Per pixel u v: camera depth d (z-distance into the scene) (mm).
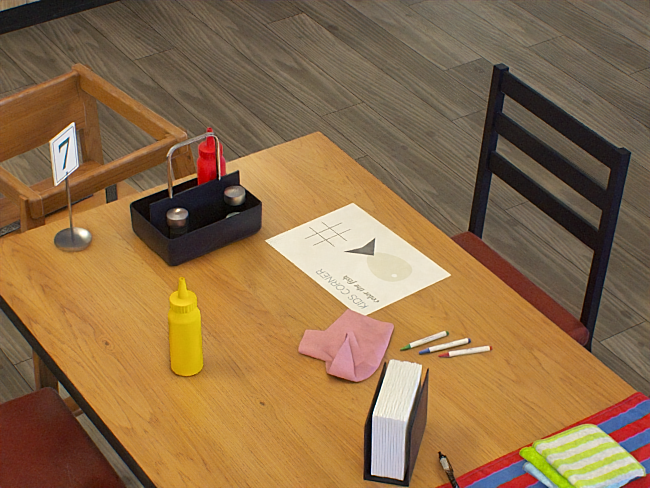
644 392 3870
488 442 2622
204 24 5306
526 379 2745
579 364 2776
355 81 5017
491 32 5264
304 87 4989
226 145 4729
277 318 2876
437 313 2887
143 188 4554
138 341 2825
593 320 3312
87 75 3557
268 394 2715
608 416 2670
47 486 2945
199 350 2736
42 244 3051
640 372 3928
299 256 3019
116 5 5411
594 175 4605
